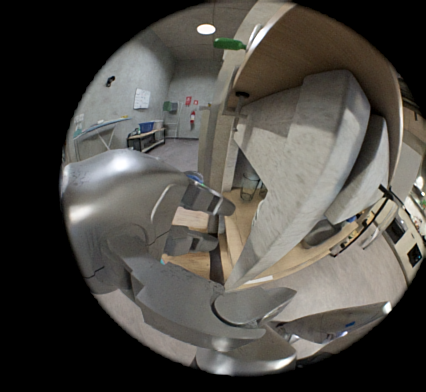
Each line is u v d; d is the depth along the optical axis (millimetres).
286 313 346
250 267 121
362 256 708
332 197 64
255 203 470
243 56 211
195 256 415
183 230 103
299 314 324
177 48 728
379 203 1343
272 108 111
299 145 60
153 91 1302
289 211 67
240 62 228
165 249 79
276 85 81
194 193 86
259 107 150
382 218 1176
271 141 115
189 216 326
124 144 1071
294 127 63
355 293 323
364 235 1064
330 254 786
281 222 74
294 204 63
